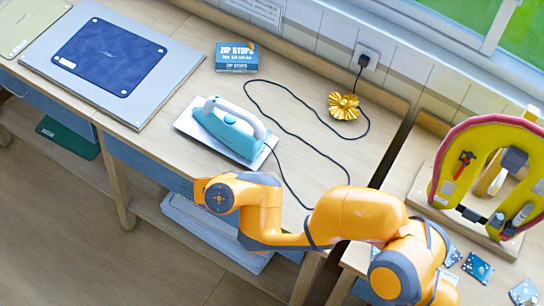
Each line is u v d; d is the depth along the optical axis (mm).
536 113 1482
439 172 1679
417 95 1933
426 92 1900
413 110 1995
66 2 2188
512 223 1616
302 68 2098
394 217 1099
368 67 1946
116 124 1892
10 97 2725
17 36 2069
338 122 1979
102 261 2551
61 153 2578
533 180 1487
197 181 1439
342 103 1952
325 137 1940
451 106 1883
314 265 1884
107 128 1888
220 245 2347
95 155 2585
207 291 2527
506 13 1561
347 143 1935
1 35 2067
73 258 2542
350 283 1846
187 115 1912
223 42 2065
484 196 1850
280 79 2059
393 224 1099
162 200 2500
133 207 2467
